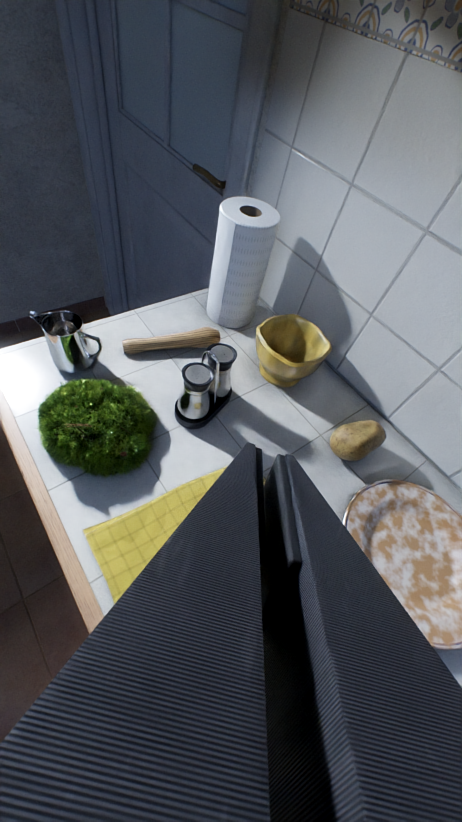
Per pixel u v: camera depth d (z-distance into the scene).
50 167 1.346
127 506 0.485
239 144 0.667
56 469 0.500
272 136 0.603
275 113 0.579
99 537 0.452
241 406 0.621
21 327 1.782
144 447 0.524
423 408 0.585
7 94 1.128
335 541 0.054
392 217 0.496
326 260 0.620
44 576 1.187
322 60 0.484
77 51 1.064
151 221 1.292
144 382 0.617
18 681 1.022
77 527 0.459
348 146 0.505
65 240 1.590
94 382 0.532
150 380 0.622
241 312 0.704
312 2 0.463
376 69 0.437
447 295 0.480
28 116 1.198
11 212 1.383
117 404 0.509
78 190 1.465
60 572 1.202
